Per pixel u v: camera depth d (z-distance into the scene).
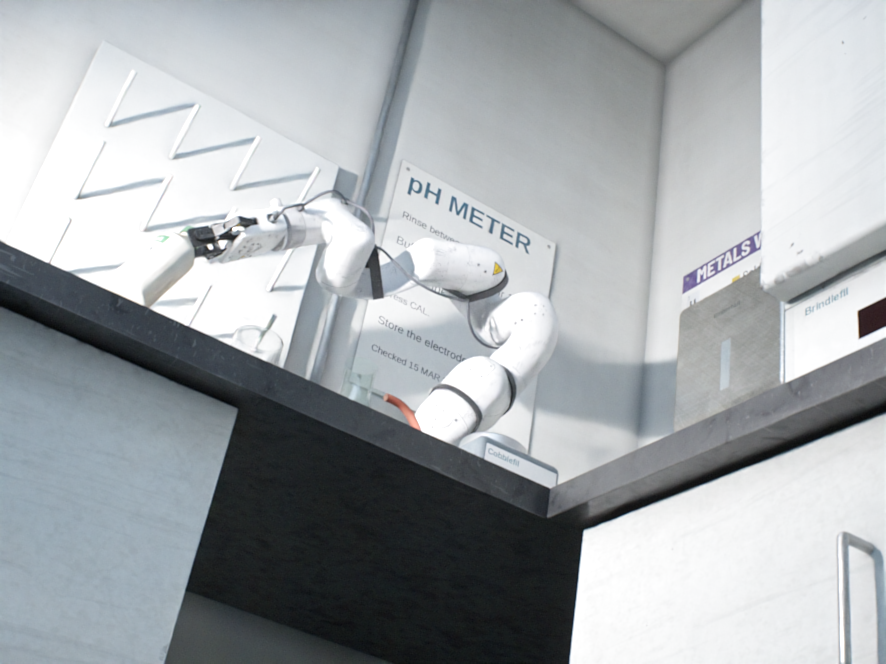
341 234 1.869
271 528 1.482
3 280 1.059
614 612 1.184
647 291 2.680
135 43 2.148
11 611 0.984
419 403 2.175
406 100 2.489
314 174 2.122
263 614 1.817
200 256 1.806
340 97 2.385
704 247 2.564
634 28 3.015
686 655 1.062
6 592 0.988
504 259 2.454
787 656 0.954
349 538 1.464
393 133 2.428
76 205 1.910
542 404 2.354
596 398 2.448
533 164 2.636
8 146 1.916
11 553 1.004
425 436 1.257
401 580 1.566
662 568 1.147
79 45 2.076
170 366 1.144
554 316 1.996
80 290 1.098
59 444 1.068
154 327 1.127
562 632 1.639
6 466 1.032
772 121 1.263
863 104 1.134
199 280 1.985
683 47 3.040
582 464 2.350
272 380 1.177
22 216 1.847
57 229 1.873
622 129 2.877
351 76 2.426
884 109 1.102
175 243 1.717
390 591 1.613
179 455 1.131
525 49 2.790
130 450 1.104
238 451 1.292
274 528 1.480
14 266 1.070
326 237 1.907
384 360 2.169
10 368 1.070
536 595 1.526
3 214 1.863
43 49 2.030
